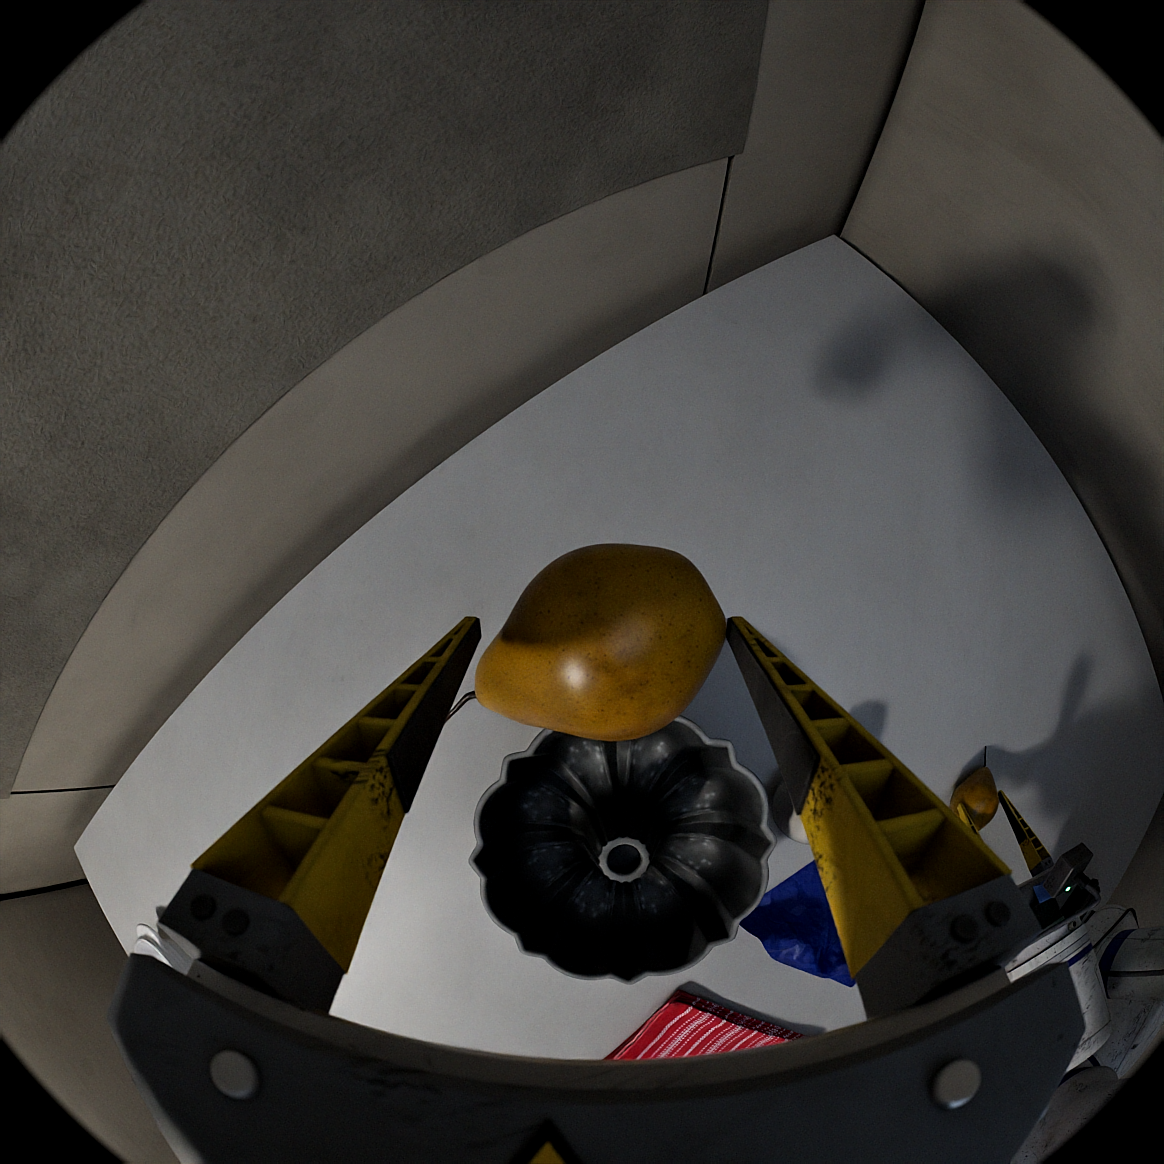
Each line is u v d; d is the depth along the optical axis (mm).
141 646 422
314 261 266
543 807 451
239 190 174
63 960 360
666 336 564
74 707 364
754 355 552
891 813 71
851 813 64
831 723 88
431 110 208
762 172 450
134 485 285
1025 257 385
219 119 117
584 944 377
